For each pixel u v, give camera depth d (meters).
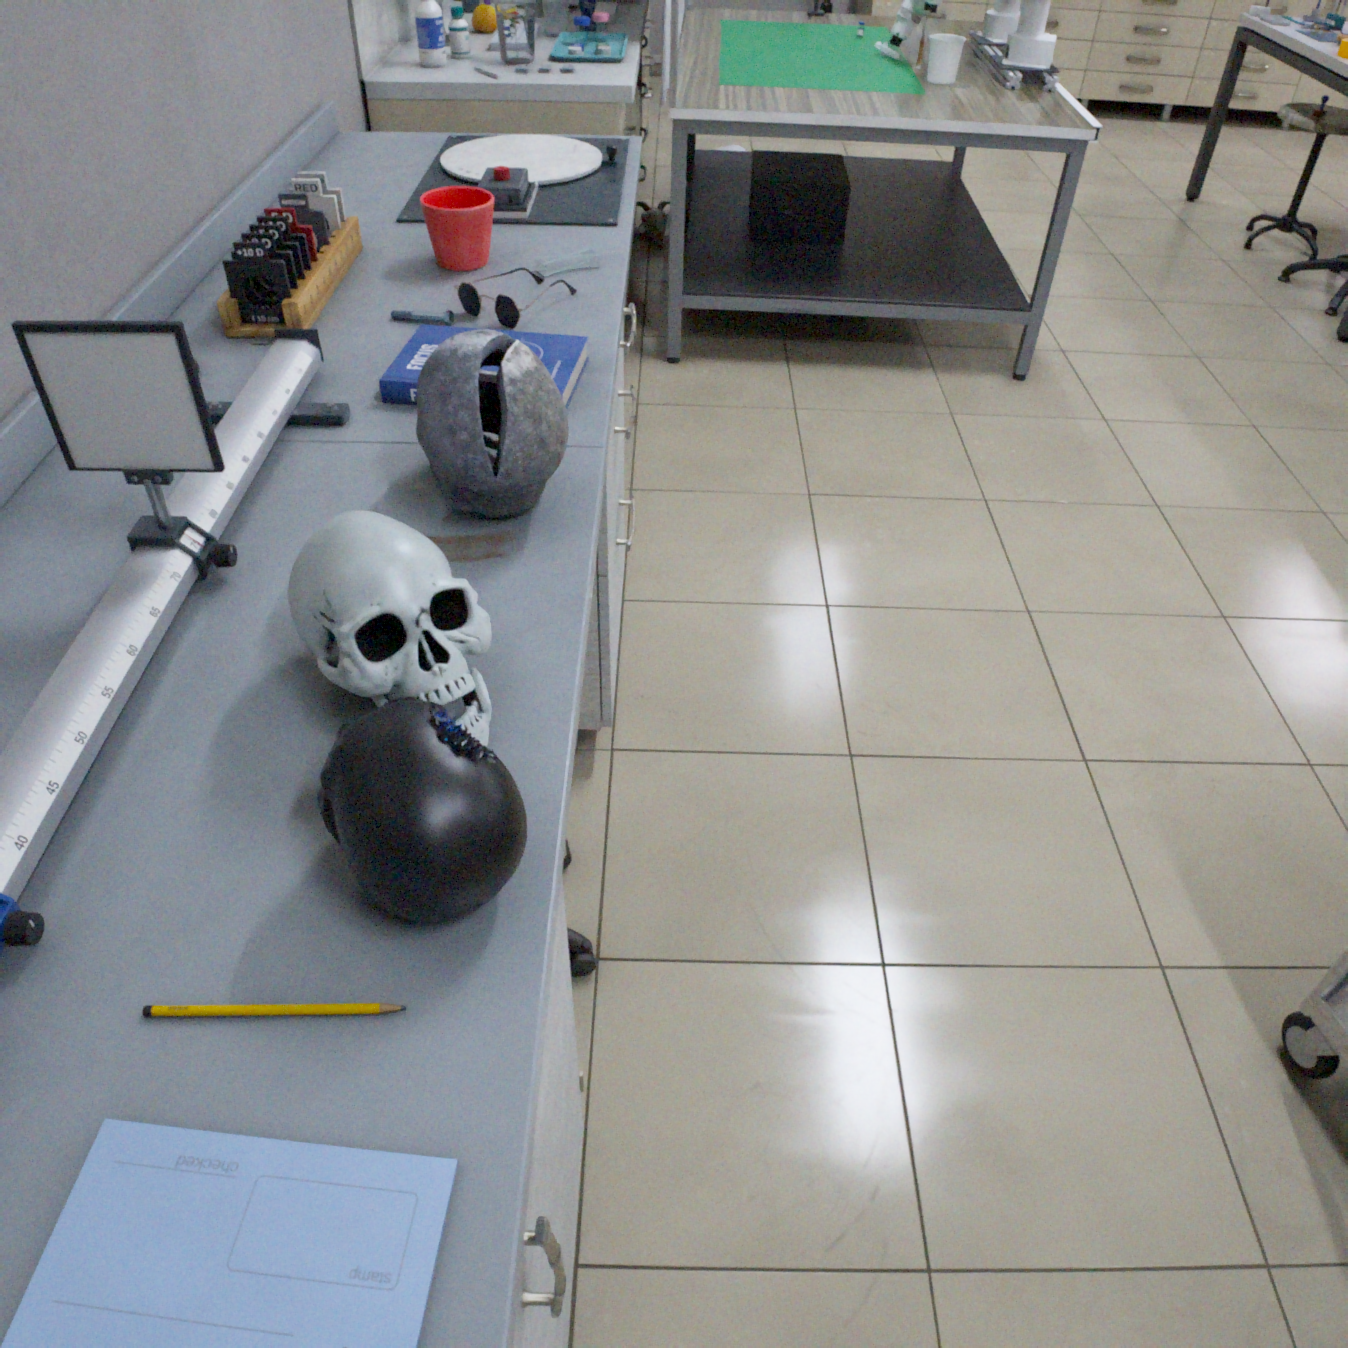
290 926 0.690
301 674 0.873
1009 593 2.373
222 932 0.685
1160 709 2.098
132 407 0.852
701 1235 1.339
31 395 1.105
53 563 0.981
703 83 2.889
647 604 2.310
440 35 2.337
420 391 0.963
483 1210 0.559
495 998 0.655
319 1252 0.535
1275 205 4.579
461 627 0.782
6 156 1.065
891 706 2.087
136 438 0.872
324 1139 0.585
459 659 0.770
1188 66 5.382
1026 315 3.027
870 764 1.969
